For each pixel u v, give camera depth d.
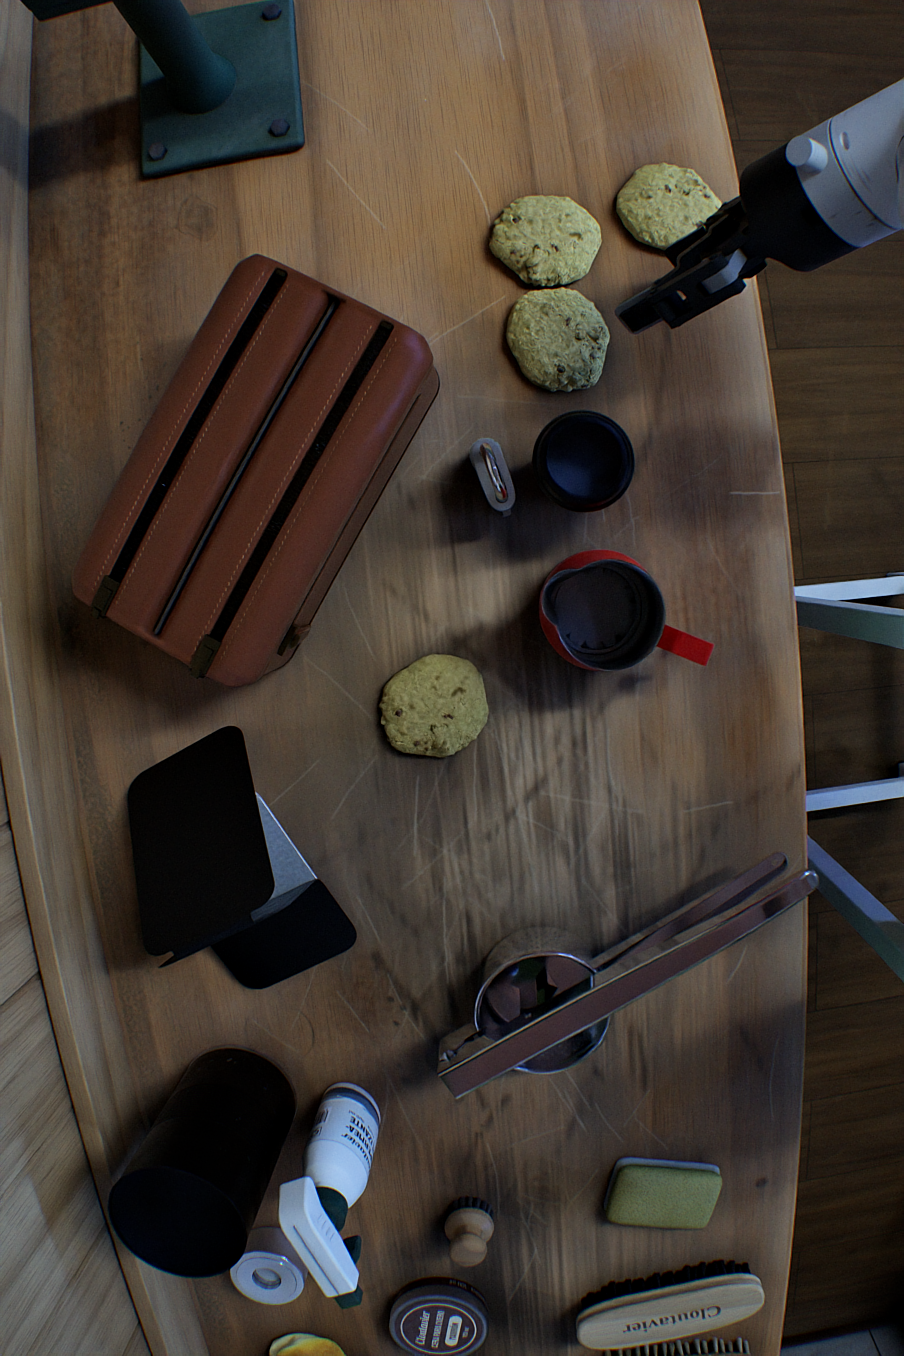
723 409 0.737
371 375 0.637
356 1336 0.841
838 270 1.543
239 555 0.654
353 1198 0.689
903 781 1.490
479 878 0.785
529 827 0.778
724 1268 0.794
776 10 1.495
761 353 0.730
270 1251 0.793
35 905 0.719
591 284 0.734
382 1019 0.802
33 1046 0.695
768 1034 0.782
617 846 0.775
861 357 1.556
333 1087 0.801
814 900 1.652
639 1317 0.769
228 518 0.652
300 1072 0.813
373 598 0.769
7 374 0.723
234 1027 0.812
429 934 0.792
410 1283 0.826
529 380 0.739
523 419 0.748
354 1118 0.756
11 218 0.724
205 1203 0.721
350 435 0.639
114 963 0.814
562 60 0.715
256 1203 0.655
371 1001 0.801
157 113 0.727
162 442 0.648
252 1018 0.810
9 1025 0.665
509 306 0.740
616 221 0.727
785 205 0.510
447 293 0.742
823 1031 1.674
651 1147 0.799
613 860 0.776
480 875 0.784
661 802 0.769
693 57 0.707
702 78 0.708
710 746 0.763
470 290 0.741
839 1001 1.667
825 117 1.513
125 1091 0.804
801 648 1.613
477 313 0.742
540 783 0.774
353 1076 0.810
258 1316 0.846
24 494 0.748
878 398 1.561
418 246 0.740
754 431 0.737
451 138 0.729
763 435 0.736
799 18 1.493
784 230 0.521
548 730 0.770
